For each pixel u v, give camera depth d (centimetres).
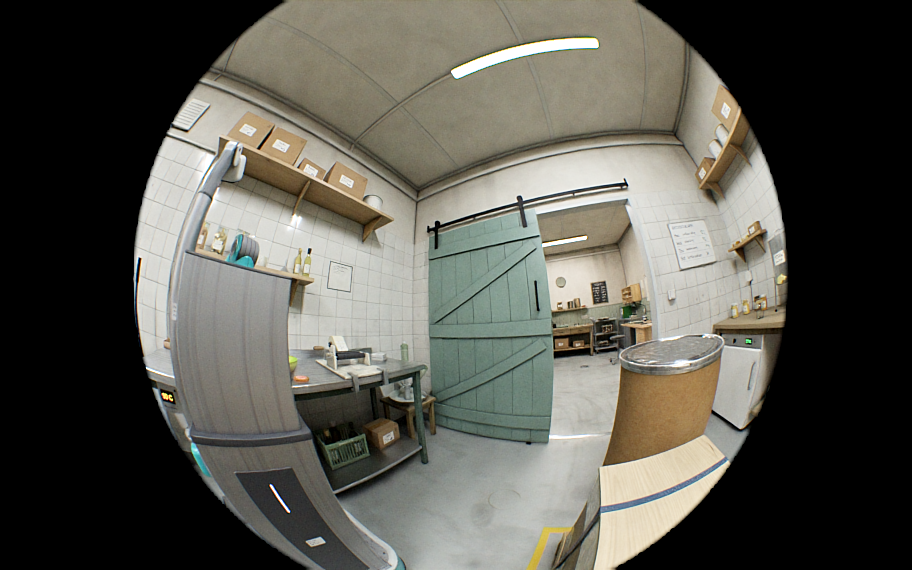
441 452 113.6
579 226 353.3
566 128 138.3
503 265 160.8
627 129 110.4
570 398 187.8
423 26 45.8
